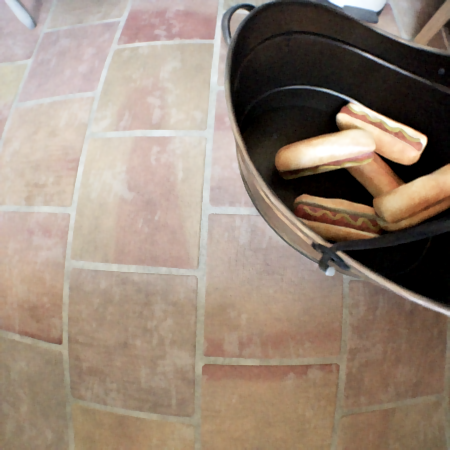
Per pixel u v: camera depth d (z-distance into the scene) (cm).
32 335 40.5
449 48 42.4
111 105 49.0
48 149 47.2
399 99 33.9
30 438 36.8
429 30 46.5
